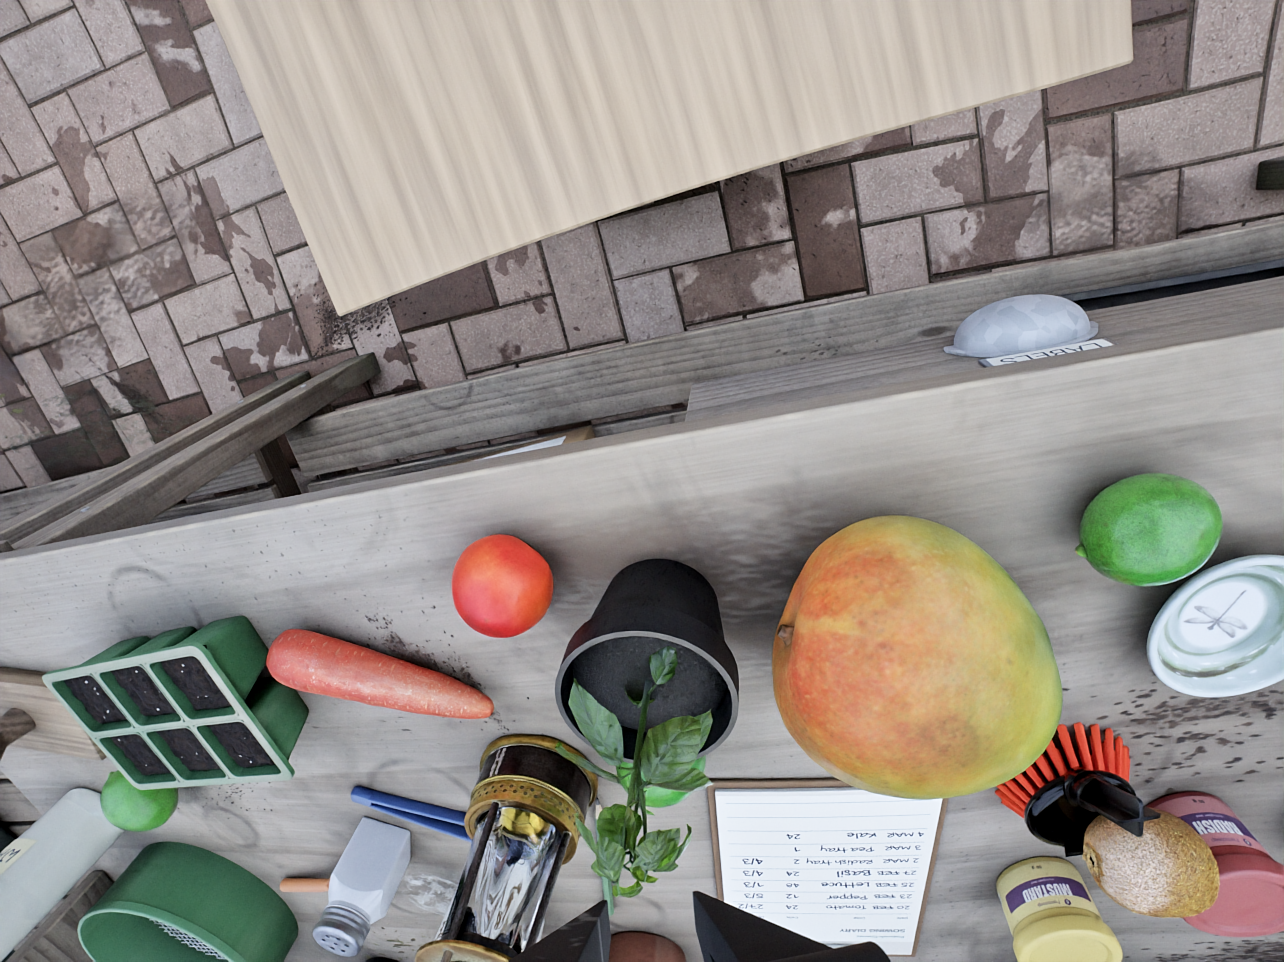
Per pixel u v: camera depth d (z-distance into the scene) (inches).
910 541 10.65
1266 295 14.37
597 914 5.57
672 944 20.91
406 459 53.49
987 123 37.67
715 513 13.82
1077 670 14.27
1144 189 37.61
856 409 12.48
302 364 51.25
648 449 13.43
